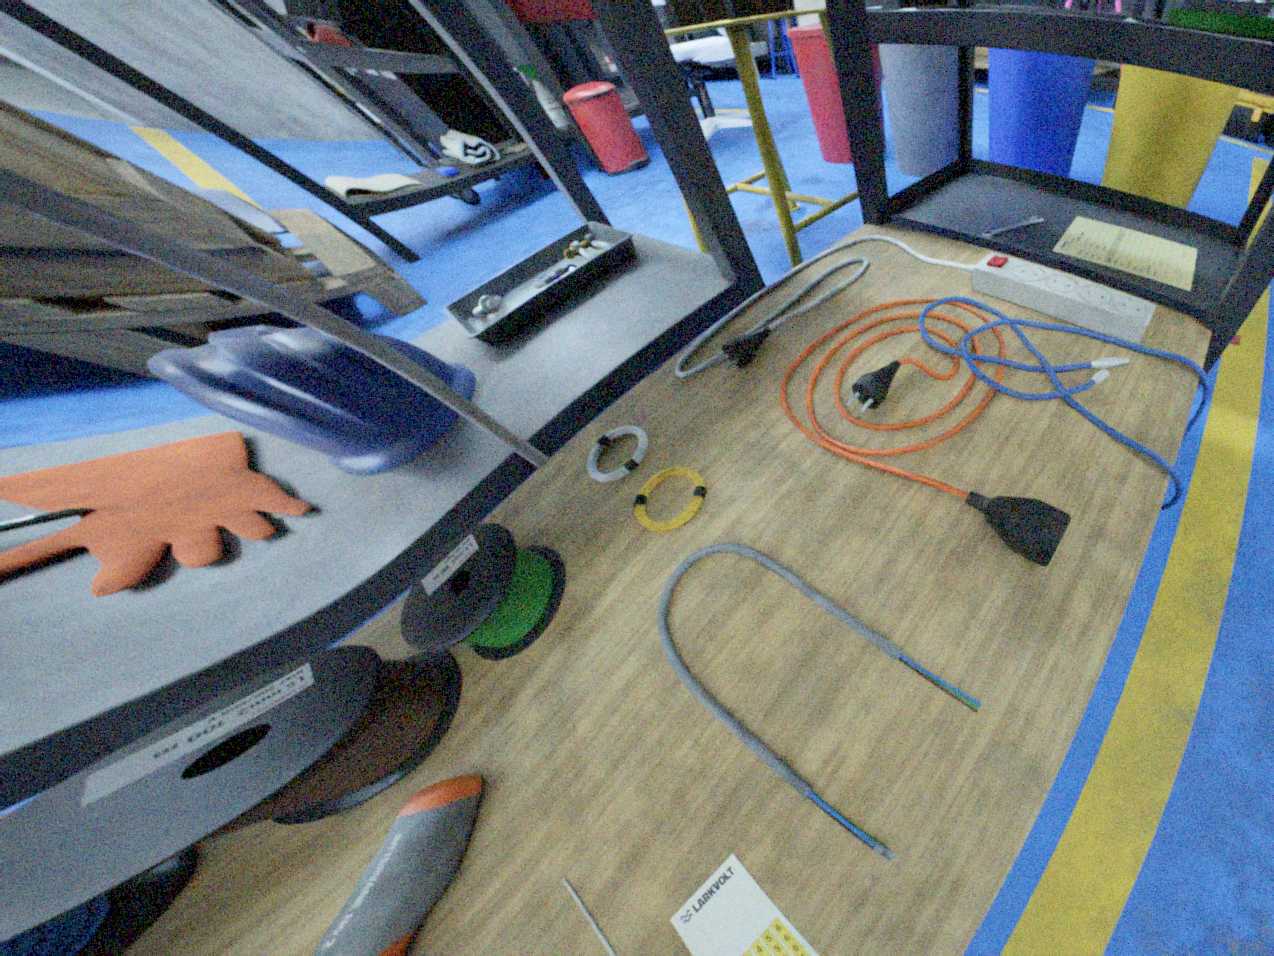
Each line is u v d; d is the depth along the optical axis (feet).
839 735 0.818
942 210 2.842
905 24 1.553
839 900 0.645
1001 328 1.565
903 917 0.629
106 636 0.995
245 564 1.107
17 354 2.916
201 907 0.646
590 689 0.855
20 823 0.605
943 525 1.094
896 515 1.114
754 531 1.095
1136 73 2.585
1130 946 0.997
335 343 1.189
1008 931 1.048
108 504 1.226
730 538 1.084
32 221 2.430
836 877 0.668
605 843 0.676
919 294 1.711
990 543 1.062
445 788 0.644
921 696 0.861
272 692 0.678
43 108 8.547
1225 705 1.403
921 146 4.024
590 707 0.832
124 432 1.490
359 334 0.746
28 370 2.797
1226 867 1.096
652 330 1.758
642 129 7.402
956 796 0.750
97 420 2.473
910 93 3.561
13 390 2.650
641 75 1.147
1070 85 2.987
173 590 1.064
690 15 2.017
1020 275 1.578
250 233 3.367
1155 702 1.429
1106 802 1.254
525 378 1.623
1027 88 3.029
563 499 1.166
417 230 5.018
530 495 1.177
